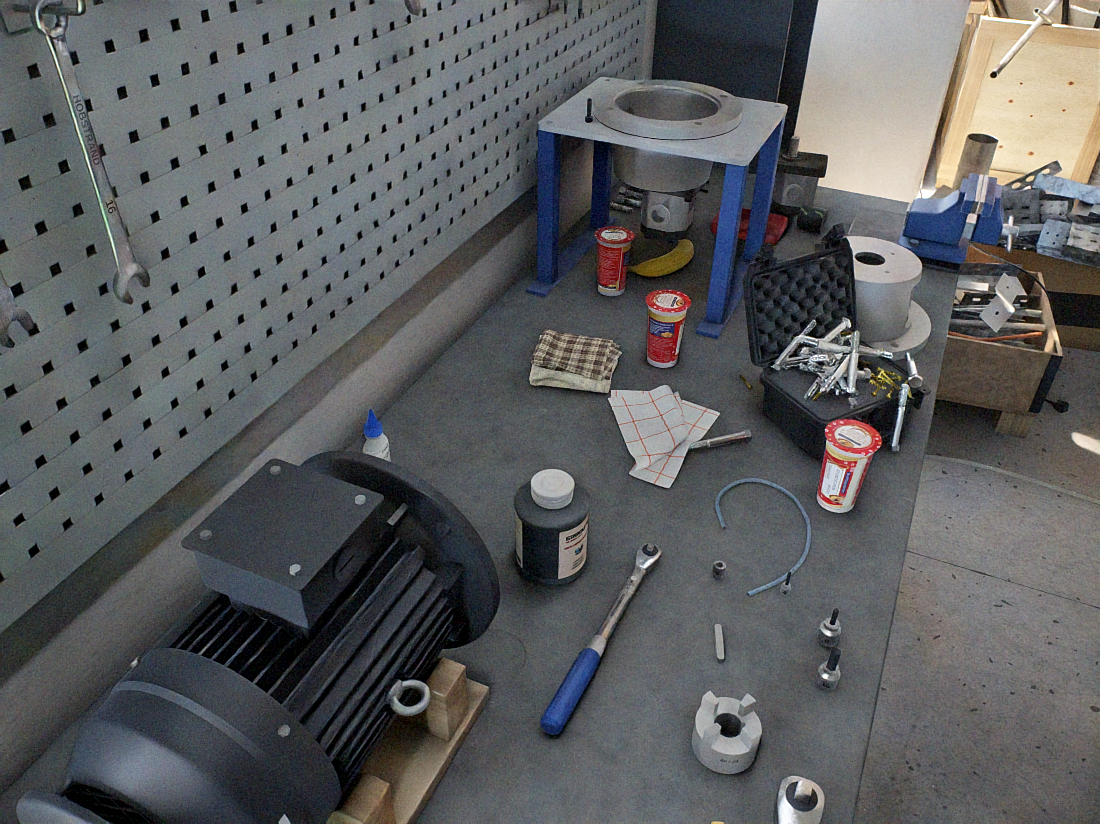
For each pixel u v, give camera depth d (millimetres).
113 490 873
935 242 1776
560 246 1781
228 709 654
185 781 621
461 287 1501
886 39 2903
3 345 677
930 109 2963
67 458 811
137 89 775
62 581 876
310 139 1006
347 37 1017
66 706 924
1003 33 3742
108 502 871
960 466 2586
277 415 1127
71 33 704
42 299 744
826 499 1179
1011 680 1998
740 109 1489
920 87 2939
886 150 3093
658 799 861
